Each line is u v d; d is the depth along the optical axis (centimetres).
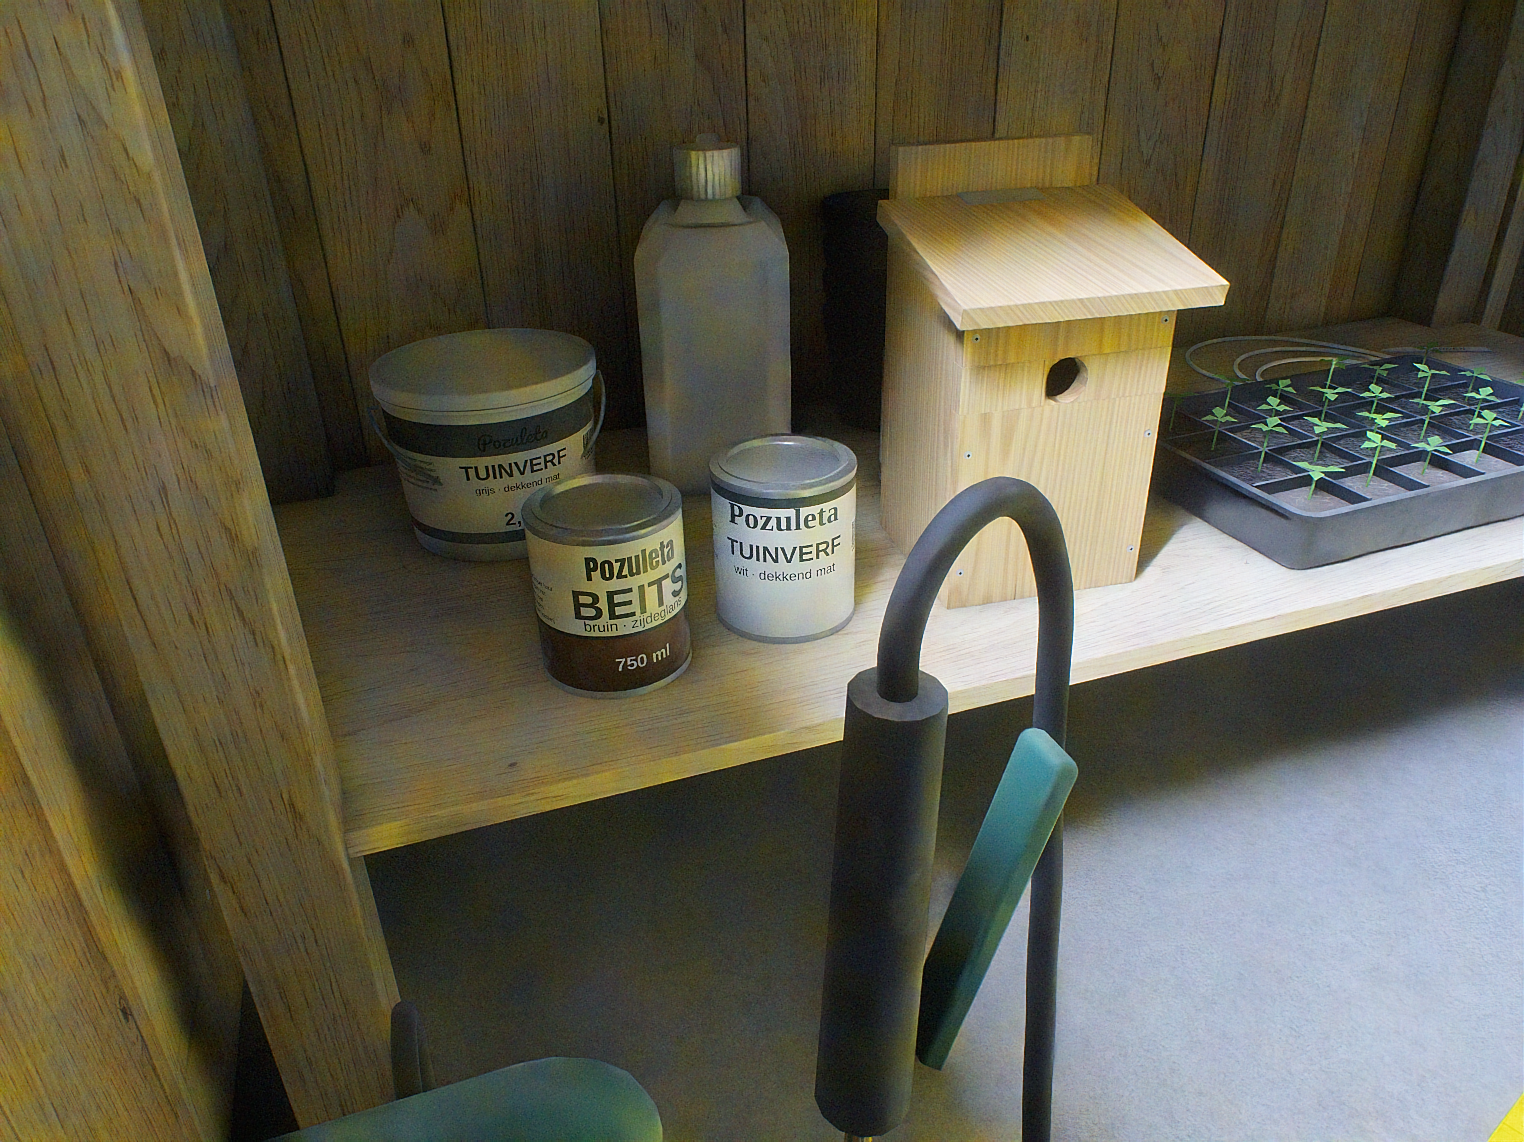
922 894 25.0
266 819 57.2
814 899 88.7
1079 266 70.6
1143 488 78.7
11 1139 41.7
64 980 49.6
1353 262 137.8
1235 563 84.7
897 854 24.1
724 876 91.3
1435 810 95.9
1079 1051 75.6
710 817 97.8
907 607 22.1
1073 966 82.0
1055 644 27.9
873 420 110.3
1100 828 95.1
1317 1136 69.6
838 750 105.8
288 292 93.4
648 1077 74.7
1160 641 75.2
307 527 95.2
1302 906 86.6
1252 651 118.9
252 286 91.0
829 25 104.1
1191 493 90.8
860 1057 27.0
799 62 104.7
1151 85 117.9
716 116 104.4
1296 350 130.7
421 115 96.1
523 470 84.9
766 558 73.2
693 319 90.5
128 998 57.4
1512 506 88.4
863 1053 26.9
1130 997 79.4
